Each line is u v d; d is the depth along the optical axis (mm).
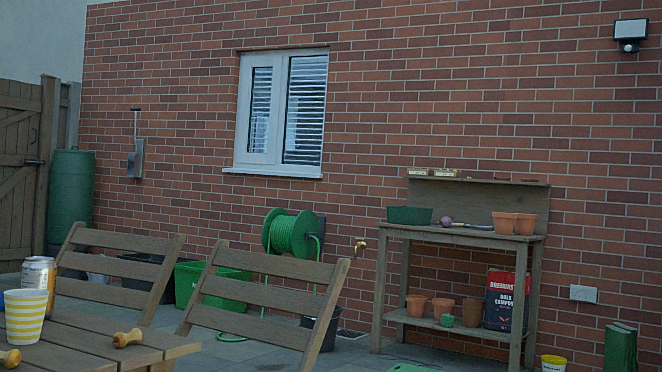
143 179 5738
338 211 4701
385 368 3697
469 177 4086
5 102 5518
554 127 3939
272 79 5106
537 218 3761
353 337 4380
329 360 3779
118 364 1050
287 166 5024
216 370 3428
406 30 4467
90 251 6067
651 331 3636
